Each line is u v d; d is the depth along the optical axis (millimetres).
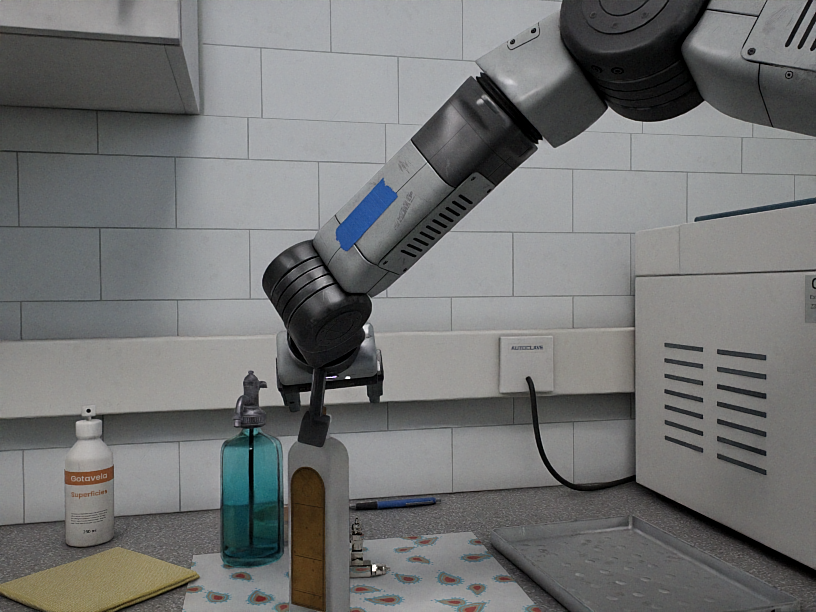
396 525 996
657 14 476
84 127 1025
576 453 1193
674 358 1044
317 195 1095
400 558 872
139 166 1041
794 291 817
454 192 566
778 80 438
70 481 922
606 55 490
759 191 1255
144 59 801
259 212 1078
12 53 782
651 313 1101
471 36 1141
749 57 445
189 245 1058
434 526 990
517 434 1171
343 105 1101
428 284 1135
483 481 1160
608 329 1155
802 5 436
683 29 470
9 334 1010
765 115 480
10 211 1007
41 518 1023
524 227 1166
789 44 434
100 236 1032
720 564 811
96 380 993
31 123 1011
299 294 602
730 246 922
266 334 1078
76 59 801
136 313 1044
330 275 608
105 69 837
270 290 623
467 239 1147
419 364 1089
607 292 1199
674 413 1046
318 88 1093
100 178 1031
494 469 1164
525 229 1167
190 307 1060
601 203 1194
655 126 1211
